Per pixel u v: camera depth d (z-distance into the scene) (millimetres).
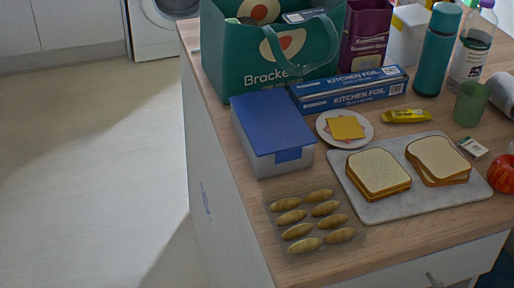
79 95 2656
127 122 2487
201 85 1299
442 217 965
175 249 1892
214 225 1456
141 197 2096
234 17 1312
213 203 1413
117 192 2114
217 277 1557
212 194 1406
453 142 1144
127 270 1814
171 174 2208
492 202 1000
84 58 2903
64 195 2093
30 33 2656
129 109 2572
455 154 1063
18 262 1828
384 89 1256
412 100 1270
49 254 1859
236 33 1124
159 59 2964
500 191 1018
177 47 2938
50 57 2829
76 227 1962
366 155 1049
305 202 981
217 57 1188
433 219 961
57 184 2141
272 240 911
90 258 1850
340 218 937
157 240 1923
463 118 1217
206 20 1236
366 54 1312
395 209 967
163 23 2763
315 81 1230
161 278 1791
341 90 1221
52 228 1955
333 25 1146
